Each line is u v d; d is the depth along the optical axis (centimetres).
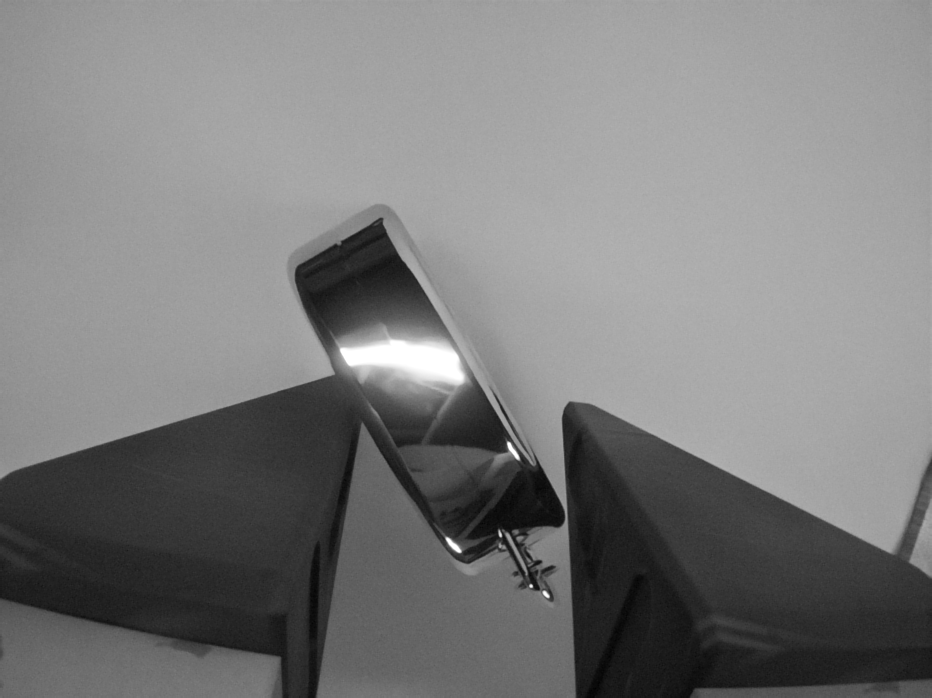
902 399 13.0
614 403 12.9
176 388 12.7
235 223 12.8
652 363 12.9
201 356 12.7
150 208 12.7
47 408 12.7
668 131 12.9
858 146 13.0
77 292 12.7
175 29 12.7
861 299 13.0
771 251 12.9
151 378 12.7
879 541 13.0
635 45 12.9
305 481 6.2
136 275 12.7
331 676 12.8
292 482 6.2
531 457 8.2
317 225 12.8
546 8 12.9
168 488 5.6
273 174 12.8
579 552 8.4
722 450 12.9
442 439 8.0
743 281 12.9
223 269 12.7
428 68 12.8
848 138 13.0
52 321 12.7
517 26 12.9
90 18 12.7
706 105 12.9
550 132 12.9
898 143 13.0
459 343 8.0
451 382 8.0
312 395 8.9
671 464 8.1
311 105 12.8
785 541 6.2
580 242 12.9
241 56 12.8
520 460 8.1
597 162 12.9
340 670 12.8
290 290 12.8
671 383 12.9
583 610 7.8
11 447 12.6
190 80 12.7
